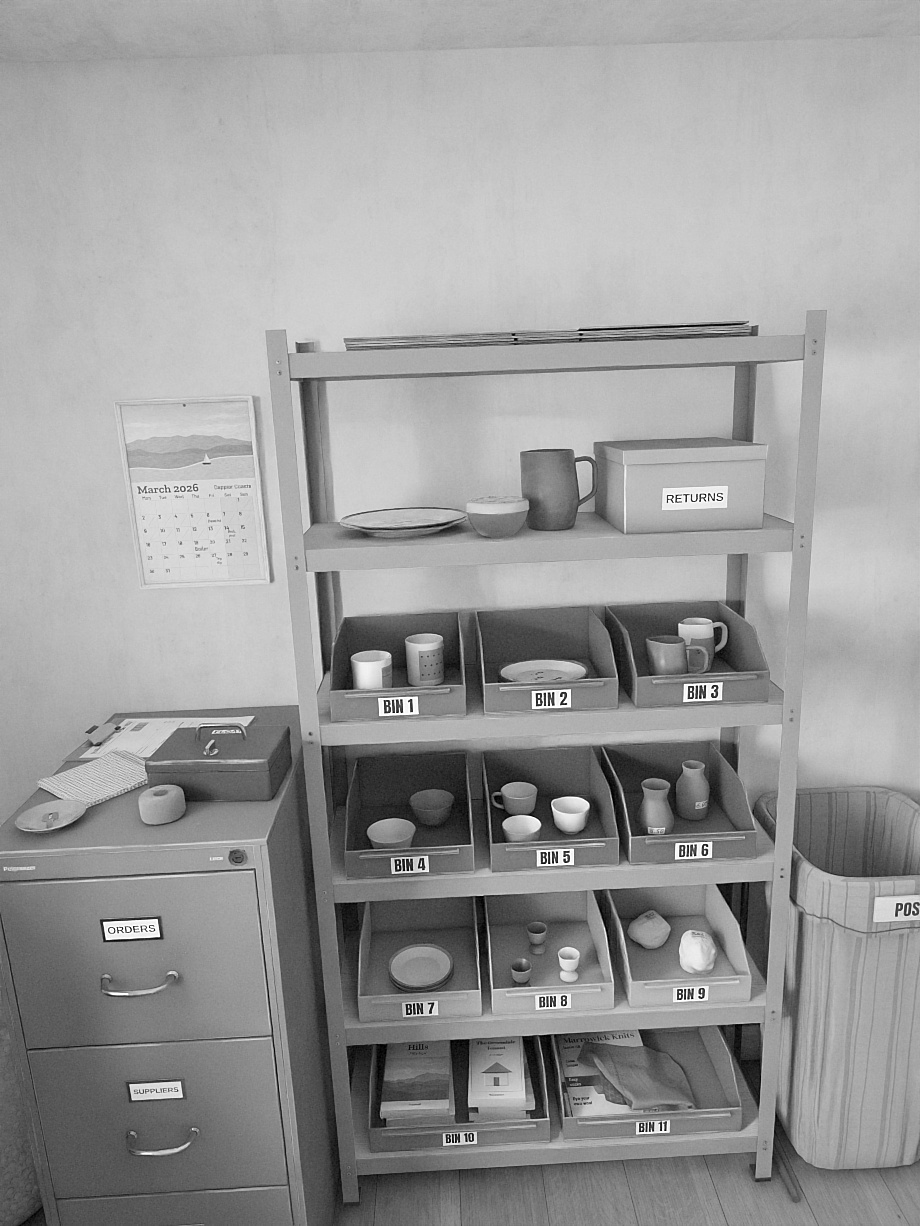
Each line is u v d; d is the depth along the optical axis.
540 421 1.845
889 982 1.753
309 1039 1.666
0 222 1.713
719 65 1.687
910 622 1.985
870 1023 1.771
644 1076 2.002
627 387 1.833
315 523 1.857
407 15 1.509
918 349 1.834
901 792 2.093
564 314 1.792
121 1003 1.430
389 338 1.458
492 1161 1.873
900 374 1.845
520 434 1.850
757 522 1.569
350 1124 1.833
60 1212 1.532
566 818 1.817
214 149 1.694
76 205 1.710
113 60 1.650
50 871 1.369
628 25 1.586
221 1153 1.511
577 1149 1.873
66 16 1.463
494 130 1.702
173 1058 1.460
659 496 1.551
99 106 1.669
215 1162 1.516
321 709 1.701
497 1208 1.868
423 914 2.082
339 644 1.769
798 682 1.617
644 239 1.761
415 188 1.723
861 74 1.699
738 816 1.815
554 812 1.837
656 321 1.802
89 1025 1.438
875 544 1.937
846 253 1.781
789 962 1.887
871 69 1.697
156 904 1.386
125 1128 1.492
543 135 1.707
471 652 1.968
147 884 1.377
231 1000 1.435
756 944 2.185
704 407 1.849
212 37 1.569
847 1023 1.779
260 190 1.715
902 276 1.796
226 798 1.494
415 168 1.714
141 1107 1.482
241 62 1.658
